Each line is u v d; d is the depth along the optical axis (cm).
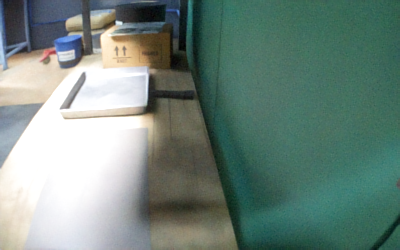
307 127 24.7
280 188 31.3
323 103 21.6
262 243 36.8
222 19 60.2
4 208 38.1
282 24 28.6
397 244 10.8
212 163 56.5
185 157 58.0
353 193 16.8
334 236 18.6
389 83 12.9
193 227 41.5
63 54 166.0
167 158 57.3
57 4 212.4
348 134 17.9
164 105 78.9
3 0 163.8
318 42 21.4
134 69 98.9
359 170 16.3
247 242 44.6
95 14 186.6
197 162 56.6
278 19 29.6
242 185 48.7
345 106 18.2
